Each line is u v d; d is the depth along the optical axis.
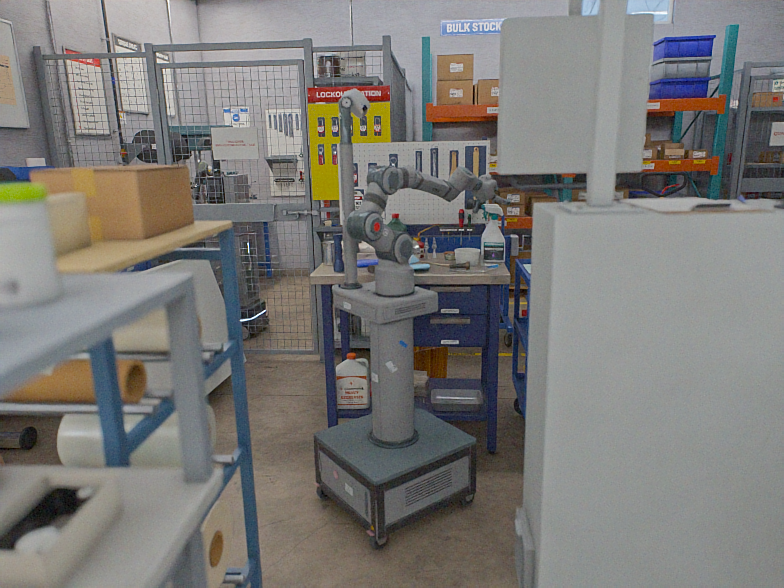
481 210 3.015
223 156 3.803
